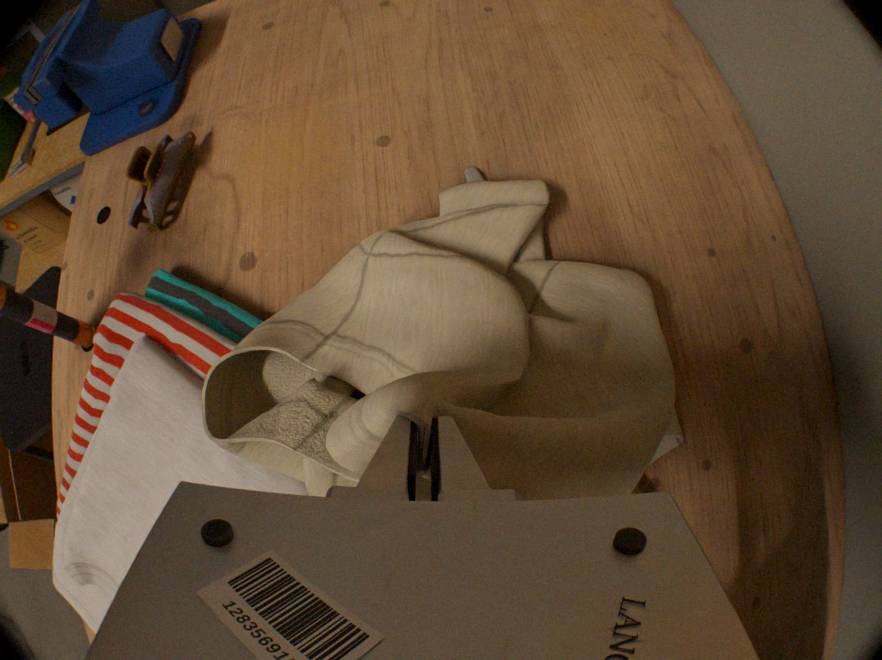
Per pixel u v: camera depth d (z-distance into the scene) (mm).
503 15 372
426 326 256
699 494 274
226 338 280
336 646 55
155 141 362
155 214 318
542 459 183
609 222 318
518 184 301
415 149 338
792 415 280
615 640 57
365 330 271
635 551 73
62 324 278
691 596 63
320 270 321
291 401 236
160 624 52
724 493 273
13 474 760
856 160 216
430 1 381
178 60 365
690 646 53
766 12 246
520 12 372
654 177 325
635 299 262
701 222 315
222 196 340
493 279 261
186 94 374
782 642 239
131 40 313
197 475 252
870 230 220
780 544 260
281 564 69
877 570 206
